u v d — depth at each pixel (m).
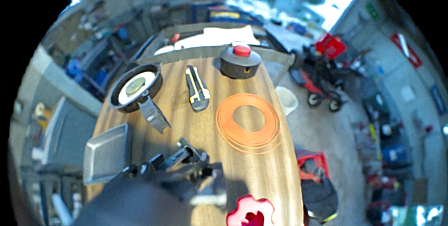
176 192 0.075
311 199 0.603
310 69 1.151
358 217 1.153
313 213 0.529
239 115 0.215
